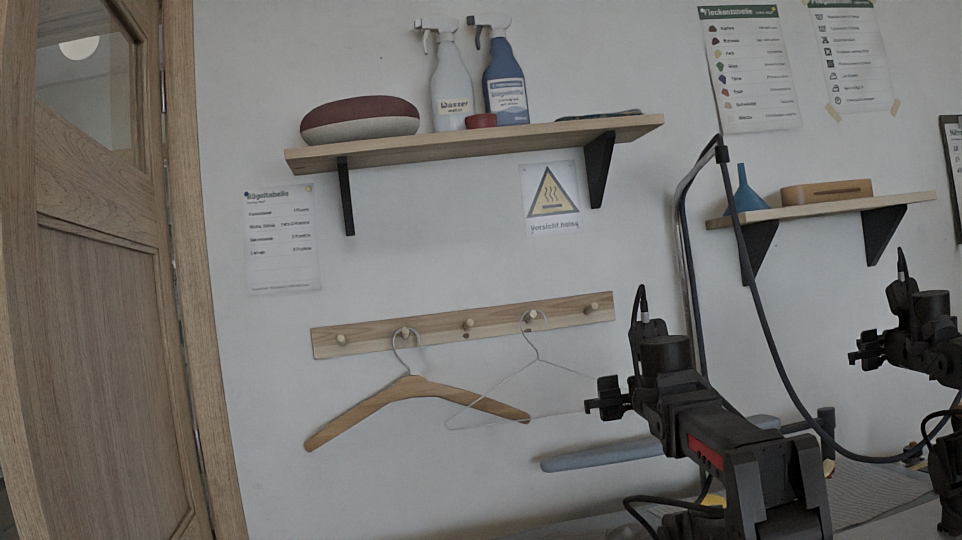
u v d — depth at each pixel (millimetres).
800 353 1763
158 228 1462
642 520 889
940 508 1051
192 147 1576
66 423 830
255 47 1619
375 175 1642
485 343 1656
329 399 1601
